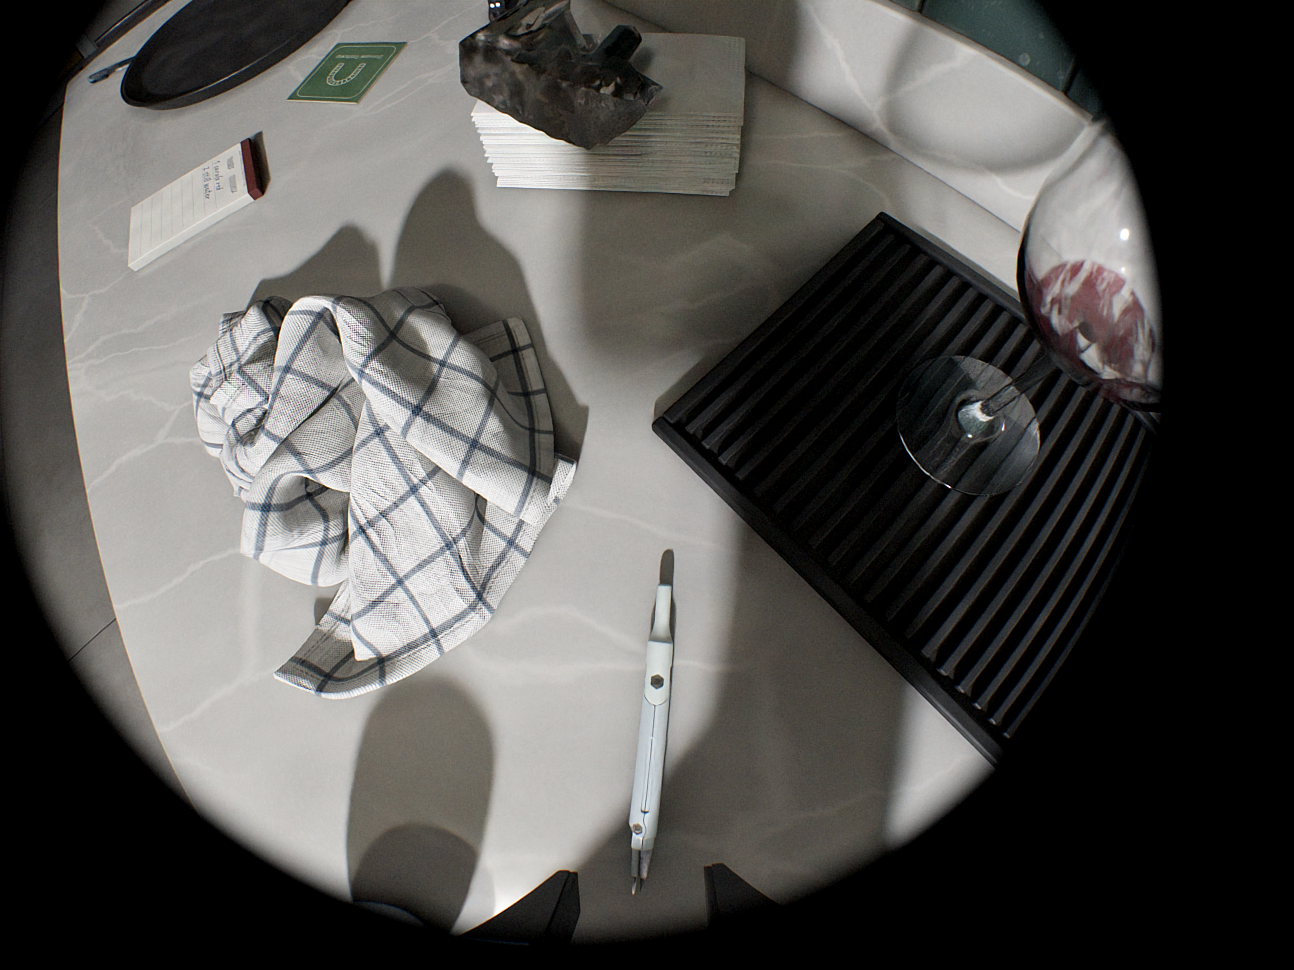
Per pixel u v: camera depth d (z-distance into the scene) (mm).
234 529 283
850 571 218
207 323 361
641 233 332
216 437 290
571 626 234
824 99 348
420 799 208
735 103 281
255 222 404
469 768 212
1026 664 187
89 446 330
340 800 211
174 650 255
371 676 227
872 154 333
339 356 258
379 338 246
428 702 228
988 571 206
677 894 176
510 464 236
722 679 214
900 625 208
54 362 1701
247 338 282
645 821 184
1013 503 220
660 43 318
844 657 209
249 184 414
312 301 246
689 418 267
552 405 287
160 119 527
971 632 197
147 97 555
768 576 230
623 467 265
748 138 356
